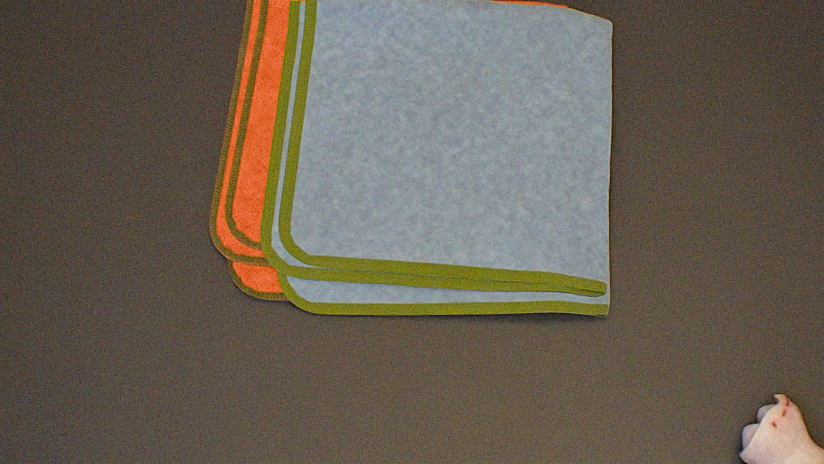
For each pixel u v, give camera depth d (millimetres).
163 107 646
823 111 645
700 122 642
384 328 599
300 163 619
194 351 595
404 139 624
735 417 582
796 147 637
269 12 656
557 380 589
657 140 638
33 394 587
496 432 580
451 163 619
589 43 648
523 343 596
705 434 579
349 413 583
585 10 668
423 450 576
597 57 646
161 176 630
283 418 582
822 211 623
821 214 622
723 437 579
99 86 650
